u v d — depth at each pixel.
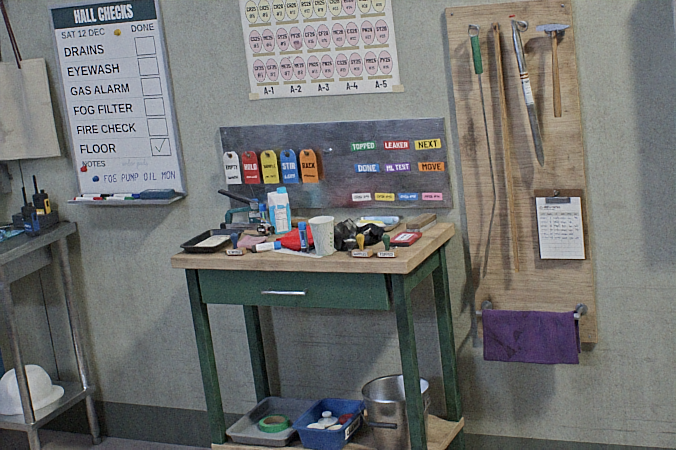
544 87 3.551
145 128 4.238
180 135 4.194
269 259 3.636
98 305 4.553
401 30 3.729
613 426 3.734
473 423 3.955
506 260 3.741
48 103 4.358
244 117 4.059
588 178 3.577
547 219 3.629
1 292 4.174
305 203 4.014
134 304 4.473
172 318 4.408
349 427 3.820
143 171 4.288
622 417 3.714
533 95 3.572
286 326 4.191
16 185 4.592
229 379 4.360
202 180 4.198
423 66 3.726
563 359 3.647
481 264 3.782
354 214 3.962
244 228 4.035
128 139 4.283
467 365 3.912
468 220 3.766
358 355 4.089
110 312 4.535
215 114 4.108
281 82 3.960
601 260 3.621
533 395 3.832
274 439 3.837
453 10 3.619
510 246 3.724
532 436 3.870
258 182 4.044
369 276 3.518
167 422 4.544
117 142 4.308
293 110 3.969
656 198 3.499
